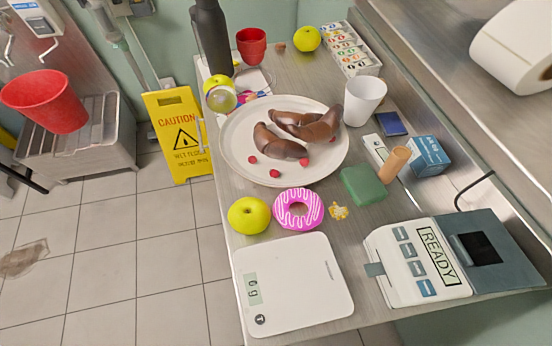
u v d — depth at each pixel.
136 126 1.857
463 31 0.350
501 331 0.648
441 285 0.433
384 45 0.790
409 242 0.469
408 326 1.090
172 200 1.593
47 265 1.421
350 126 0.749
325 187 0.652
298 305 0.504
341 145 0.687
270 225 0.607
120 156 1.519
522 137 0.259
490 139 0.264
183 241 1.461
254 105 0.765
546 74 0.274
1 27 1.192
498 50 0.267
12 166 1.769
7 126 1.743
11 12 1.204
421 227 0.481
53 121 1.341
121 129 1.520
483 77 0.304
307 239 0.569
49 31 1.186
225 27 0.726
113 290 1.343
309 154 0.687
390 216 0.607
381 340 1.193
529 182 0.239
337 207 0.615
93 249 1.456
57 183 1.686
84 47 1.382
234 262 0.549
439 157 0.614
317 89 0.831
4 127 1.745
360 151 0.703
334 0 1.044
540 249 0.485
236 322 1.249
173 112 1.331
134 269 1.392
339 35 0.885
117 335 1.241
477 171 0.568
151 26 1.388
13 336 1.260
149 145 1.818
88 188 1.659
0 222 1.562
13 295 1.352
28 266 1.422
